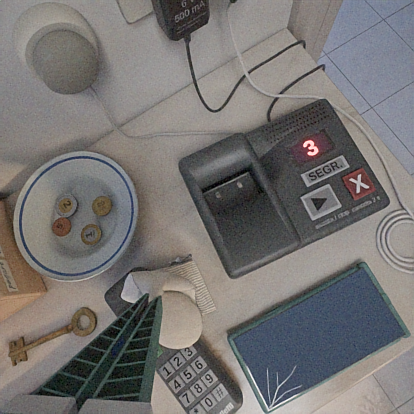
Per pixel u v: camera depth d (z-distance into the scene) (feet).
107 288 0.976
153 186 1.033
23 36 0.607
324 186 0.853
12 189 1.090
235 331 0.888
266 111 1.050
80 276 0.915
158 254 0.983
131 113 1.094
